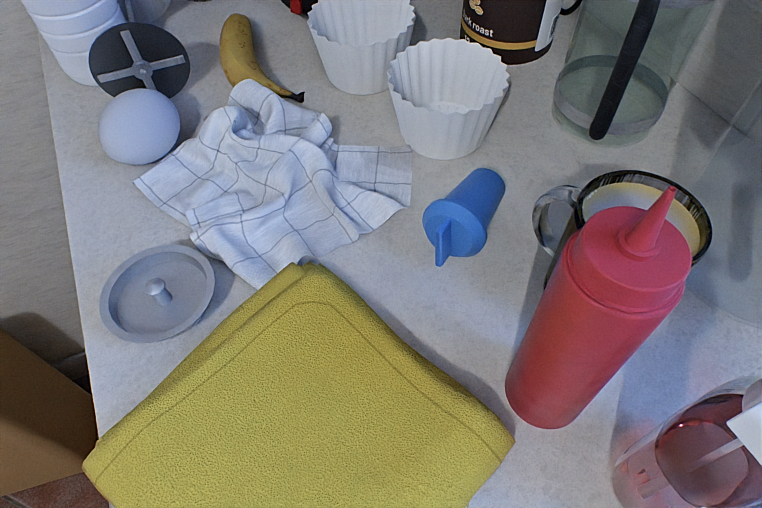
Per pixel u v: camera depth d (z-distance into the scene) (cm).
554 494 32.5
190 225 45.0
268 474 31.8
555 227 44.3
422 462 31.2
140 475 31.9
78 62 53.7
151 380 37.6
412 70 50.1
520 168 48.3
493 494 32.6
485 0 52.0
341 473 31.6
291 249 42.6
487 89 49.8
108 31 47.5
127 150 45.7
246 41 55.4
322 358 35.9
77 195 48.0
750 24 45.5
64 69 55.1
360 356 35.6
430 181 47.7
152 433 33.0
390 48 50.2
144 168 49.7
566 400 30.1
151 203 47.2
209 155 48.0
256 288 41.1
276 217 45.2
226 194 45.5
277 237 44.2
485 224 40.7
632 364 37.2
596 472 33.2
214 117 46.7
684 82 53.6
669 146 49.3
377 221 44.9
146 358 38.5
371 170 48.5
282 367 35.6
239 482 31.5
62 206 95.9
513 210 45.5
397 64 47.7
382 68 51.7
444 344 38.5
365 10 56.3
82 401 124.1
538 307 28.0
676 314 39.3
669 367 37.0
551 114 52.3
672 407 35.4
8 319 110.9
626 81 38.6
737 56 47.6
